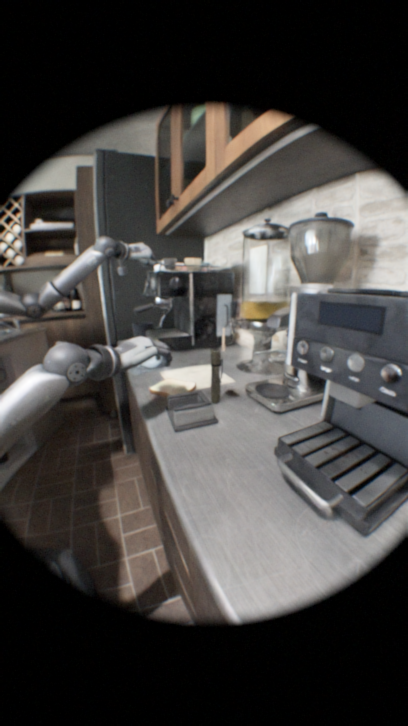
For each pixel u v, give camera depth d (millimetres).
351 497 240
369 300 211
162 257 1388
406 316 181
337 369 256
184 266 997
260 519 277
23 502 1203
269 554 232
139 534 1093
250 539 251
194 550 246
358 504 232
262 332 759
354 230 592
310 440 347
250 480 342
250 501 305
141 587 837
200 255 1484
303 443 340
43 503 1223
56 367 329
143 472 1220
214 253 1366
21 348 1583
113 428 2043
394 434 294
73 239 2324
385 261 535
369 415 328
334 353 256
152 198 1264
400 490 266
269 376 769
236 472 359
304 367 303
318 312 270
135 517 1191
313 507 289
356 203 568
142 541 1057
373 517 235
